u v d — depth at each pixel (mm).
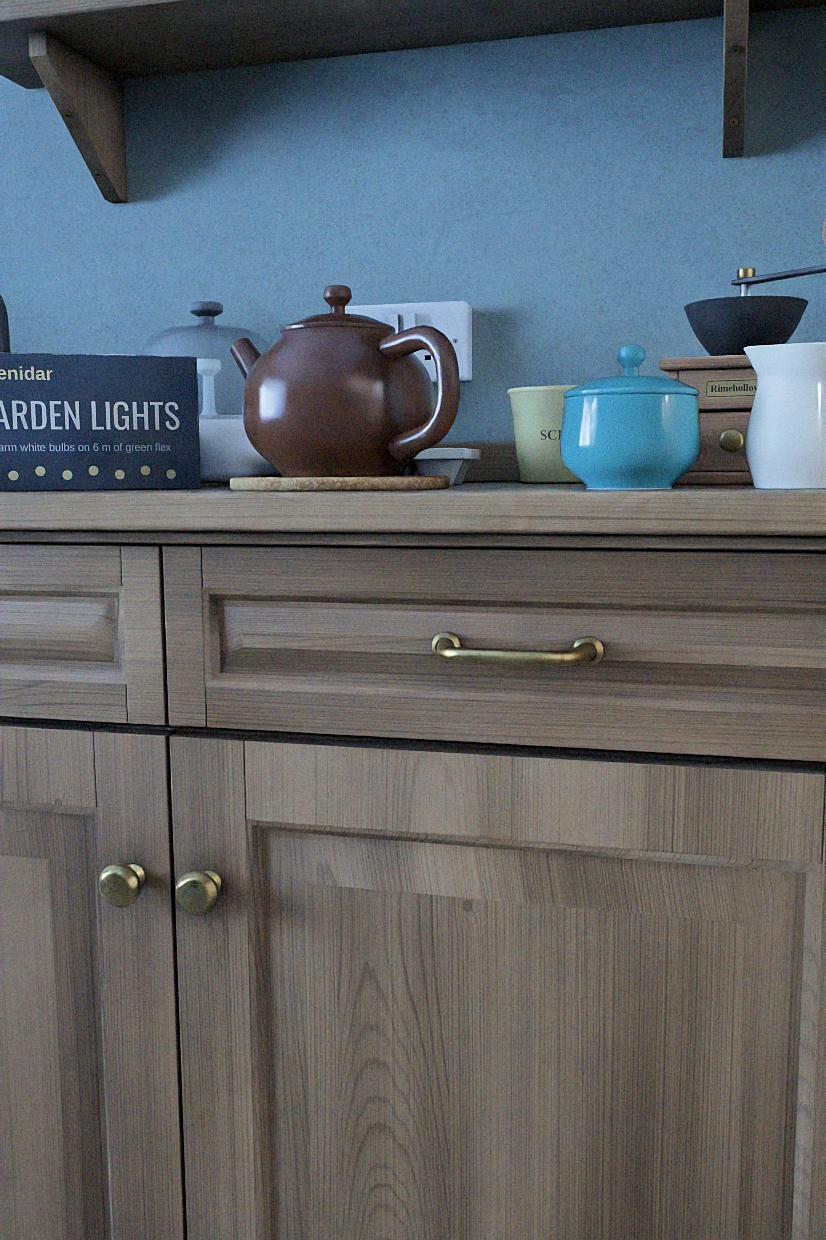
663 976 816
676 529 753
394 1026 876
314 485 848
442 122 1287
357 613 847
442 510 792
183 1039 925
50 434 944
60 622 907
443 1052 868
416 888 858
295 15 1185
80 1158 971
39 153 1419
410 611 837
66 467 951
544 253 1277
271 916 898
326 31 1229
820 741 767
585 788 812
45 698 917
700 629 782
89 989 950
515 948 842
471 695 826
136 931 923
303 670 865
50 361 937
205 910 871
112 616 901
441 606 831
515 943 842
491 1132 866
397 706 841
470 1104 868
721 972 805
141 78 1372
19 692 923
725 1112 817
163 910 914
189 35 1237
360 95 1307
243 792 882
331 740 875
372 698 845
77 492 876
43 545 900
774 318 982
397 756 846
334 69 1311
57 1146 972
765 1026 805
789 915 793
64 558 897
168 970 920
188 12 1175
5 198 1439
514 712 819
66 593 905
